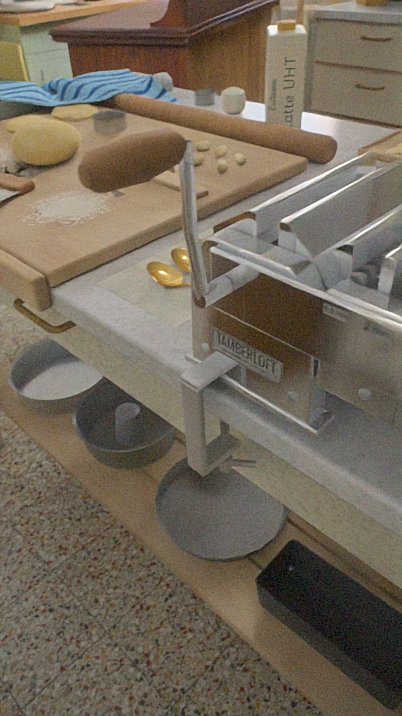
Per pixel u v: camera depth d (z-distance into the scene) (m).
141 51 1.626
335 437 0.412
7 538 1.336
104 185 0.272
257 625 0.904
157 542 1.034
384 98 2.075
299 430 0.419
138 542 1.311
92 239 0.648
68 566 1.270
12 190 0.762
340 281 0.343
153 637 1.134
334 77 2.178
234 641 1.121
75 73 1.747
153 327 0.535
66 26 1.670
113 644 1.127
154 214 0.695
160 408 0.656
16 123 1.014
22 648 1.129
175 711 1.026
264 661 1.088
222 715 1.017
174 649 1.114
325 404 0.440
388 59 1.999
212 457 0.513
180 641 1.126
